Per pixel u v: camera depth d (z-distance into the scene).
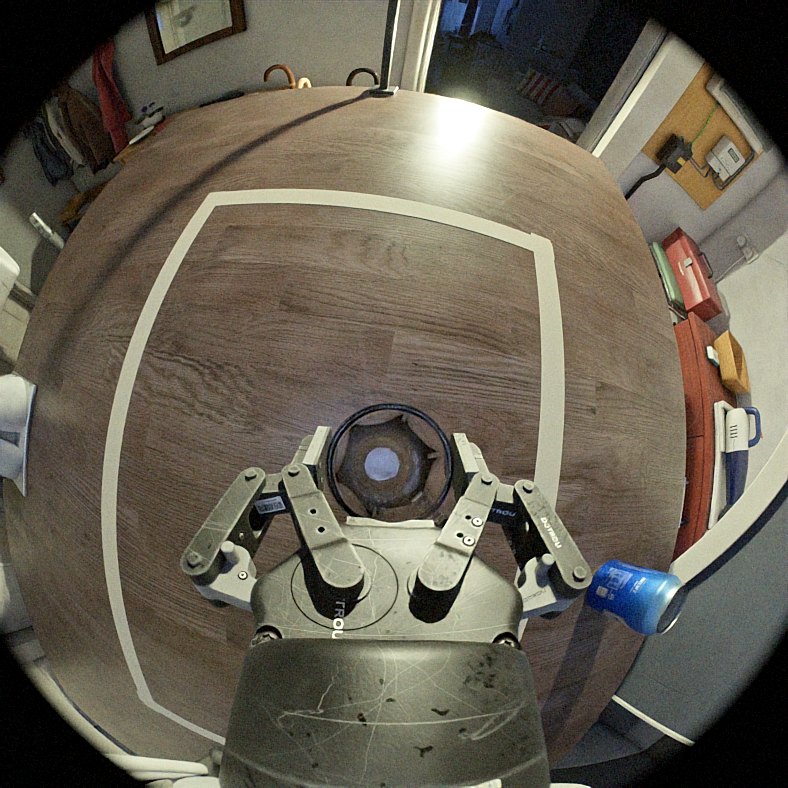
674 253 0.695
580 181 0.392
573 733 0.155
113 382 0.232
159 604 0.185
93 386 0.227
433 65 1.833
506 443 0.259
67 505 0.186
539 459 0.258
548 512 0.098
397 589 0.071
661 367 0.306
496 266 0.303
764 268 0.293
